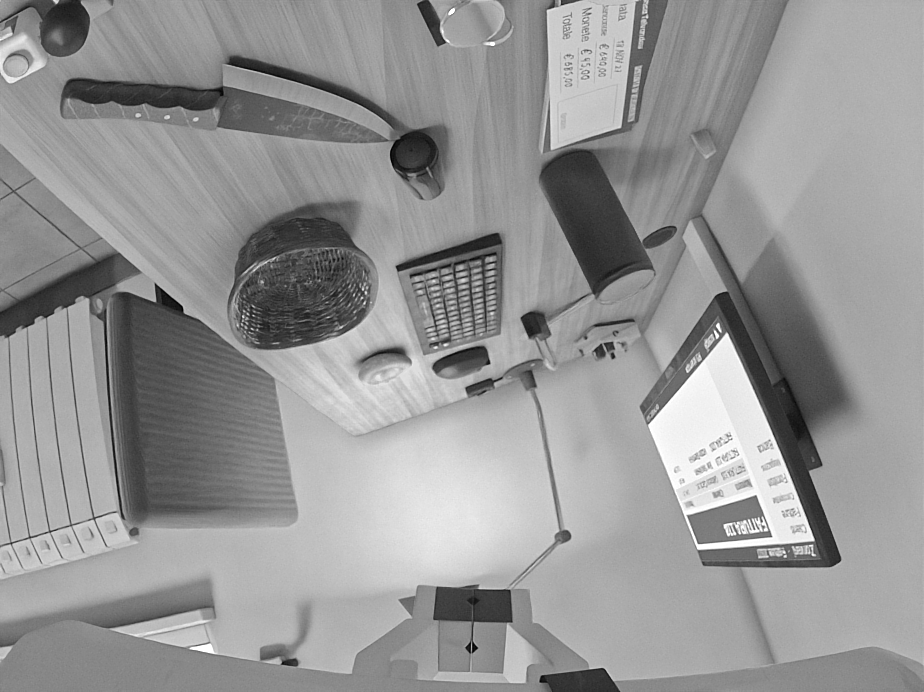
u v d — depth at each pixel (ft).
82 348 4.770
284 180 1.853
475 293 2.953
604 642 4.166
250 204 1.891
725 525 2.850
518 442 4.712
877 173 1.718
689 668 4.041
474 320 3.255
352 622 4.319
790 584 3.391
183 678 0.336
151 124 1.429
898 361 1.907
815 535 1.913
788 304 2.594
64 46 0.881
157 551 4.553
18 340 4.850
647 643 4.137
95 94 1.220
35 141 1.281
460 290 2.887
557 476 4.607
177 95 1.349
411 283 2.703
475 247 2.606
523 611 0.492
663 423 3.403
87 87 1.207
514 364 4.400
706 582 4.254
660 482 4.536
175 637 4.527
